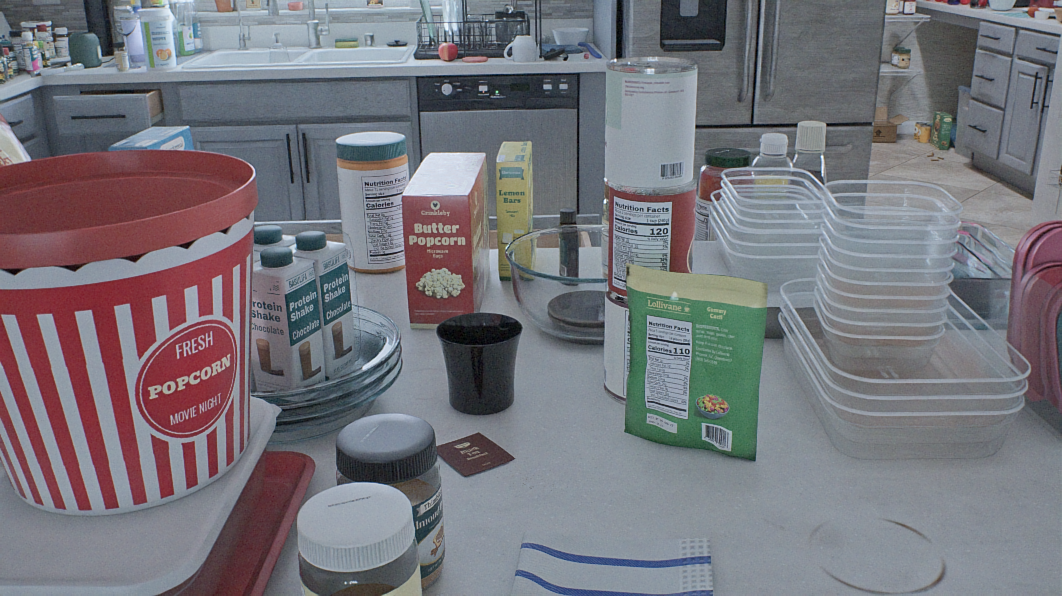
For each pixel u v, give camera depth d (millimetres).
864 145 3539
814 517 827
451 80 3604
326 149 3682
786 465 907
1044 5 5556
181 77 3547
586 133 3722
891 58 6618
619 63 943
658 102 895
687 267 976
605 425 985
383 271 1420
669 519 828
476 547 794
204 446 712
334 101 3618
